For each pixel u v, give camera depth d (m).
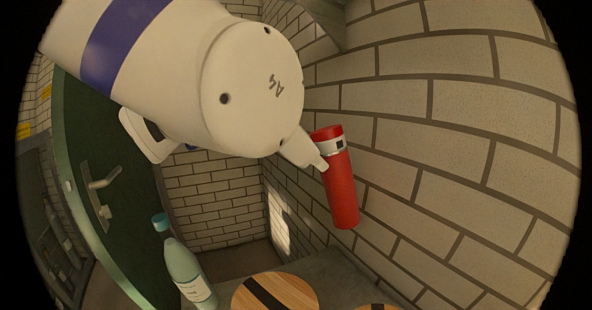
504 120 0.112
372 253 0.389
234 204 1.265
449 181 0.213
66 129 0.100
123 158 0.423
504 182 0.119
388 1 0.227
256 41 0.083
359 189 0.421
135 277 0.253
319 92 0.519
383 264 0.353
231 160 1.169
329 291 0.361
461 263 0.173
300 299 0.269
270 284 0.303
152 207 0.694
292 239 0.926
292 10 0.574
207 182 1.120
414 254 0.274
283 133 0.123
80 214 0.133
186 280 0.223
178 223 1.067
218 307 0.288
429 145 0.244
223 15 0.067
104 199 0.240
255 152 0.105
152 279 0.355
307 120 0.610
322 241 0.622
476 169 0.166
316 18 0.317
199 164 1.062
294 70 0.120
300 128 0.217
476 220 0.162
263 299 0.264
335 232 0.538
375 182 0.371
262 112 0.100
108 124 0.306
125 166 0.434
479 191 0.161
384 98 0.316
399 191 0.312
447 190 0.217
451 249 0.198
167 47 0.052
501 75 0.098
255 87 0.091
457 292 0.160
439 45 0.179
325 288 0.371
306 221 0.727
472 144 0.170
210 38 0.065
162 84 0.062
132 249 0.314
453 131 0.198
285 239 1.047
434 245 0.233
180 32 0.052
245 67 0.081
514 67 0.071
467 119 0.172
